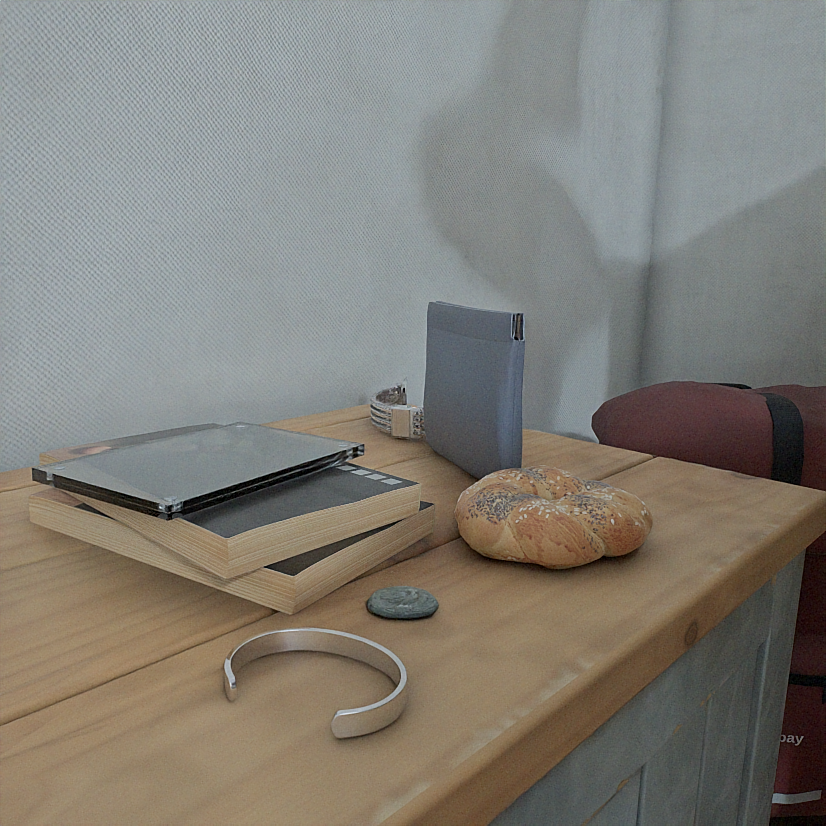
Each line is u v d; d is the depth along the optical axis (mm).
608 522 327
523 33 793
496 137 787
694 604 306
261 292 604
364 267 681
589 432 1029
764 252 969
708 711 381
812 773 697
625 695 269
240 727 218
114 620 279
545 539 318
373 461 493
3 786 193
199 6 529
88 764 201
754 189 967
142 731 215
